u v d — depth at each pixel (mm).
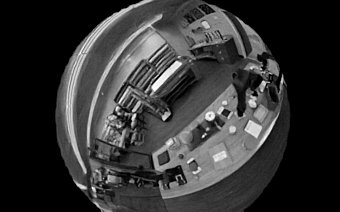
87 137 2901
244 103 386
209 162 535
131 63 3131
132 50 2682
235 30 718
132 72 3292
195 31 2066
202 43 2220
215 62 2435
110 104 3976
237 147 437
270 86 249
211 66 2494
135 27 1097
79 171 1160
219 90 1791
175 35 2775
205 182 456
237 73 280
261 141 300
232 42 1217
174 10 1002
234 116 563
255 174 478
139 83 3773
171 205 1026
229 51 1438
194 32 2169
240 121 504
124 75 3371
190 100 2417
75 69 363
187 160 680
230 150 467
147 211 1112
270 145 479
